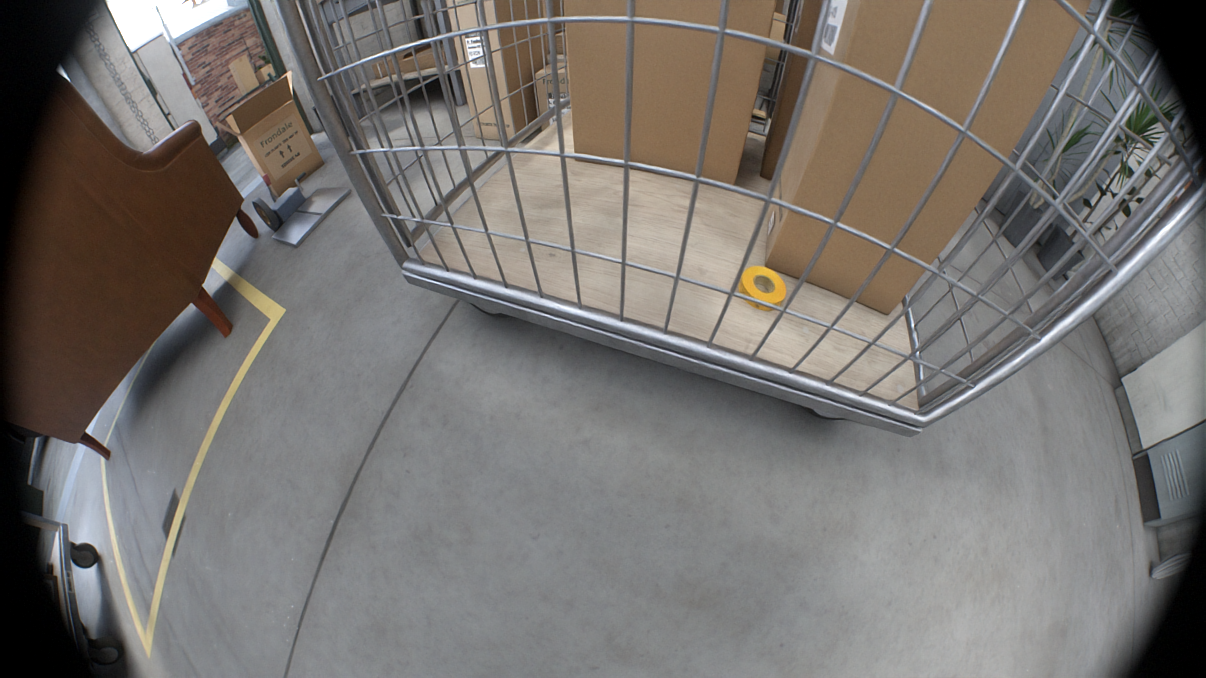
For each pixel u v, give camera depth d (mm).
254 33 2051
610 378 554
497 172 571
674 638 339
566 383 549
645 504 448
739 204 514
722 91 391
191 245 439
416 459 471
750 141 661
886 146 230
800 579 371
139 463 317
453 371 558
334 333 601
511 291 400
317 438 473
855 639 299
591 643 337
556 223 480
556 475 470
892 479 437
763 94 1448
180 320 644
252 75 1900
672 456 485
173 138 307
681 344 363
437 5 851
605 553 410
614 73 414
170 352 558
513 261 439
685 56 362
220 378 522
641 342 386
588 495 455
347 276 694
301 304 651
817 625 326
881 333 241
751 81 363
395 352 577
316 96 199
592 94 455
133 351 320
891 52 156
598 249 449
